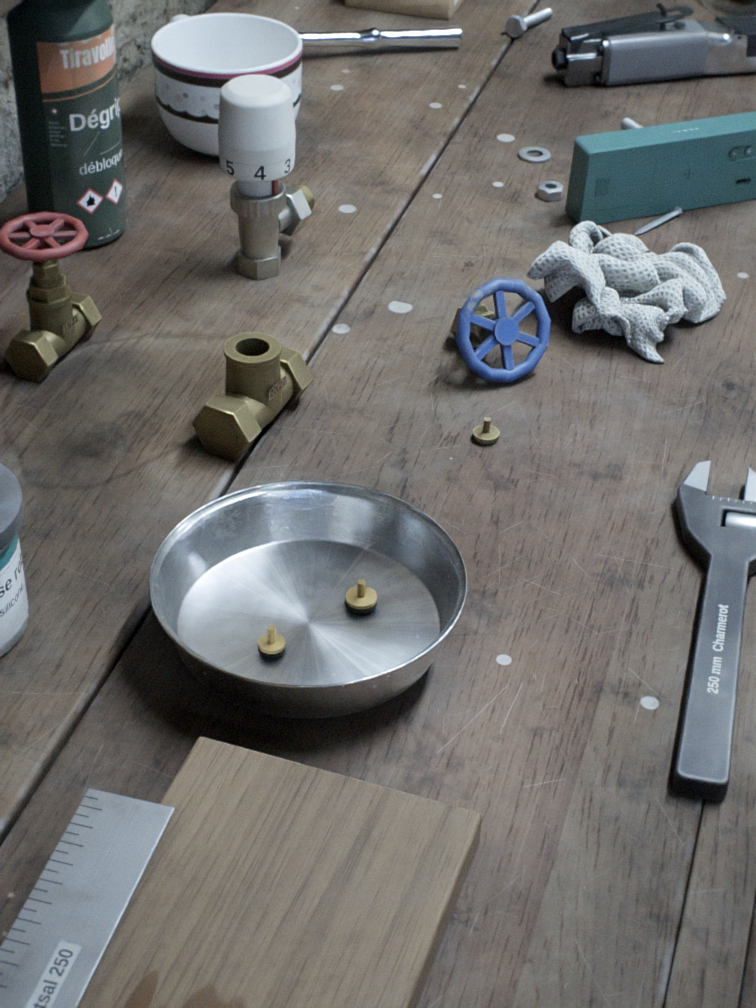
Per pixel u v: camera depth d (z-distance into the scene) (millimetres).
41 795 714
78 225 952
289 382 939
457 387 979
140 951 627
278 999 611
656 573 846
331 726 752
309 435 936
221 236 1120
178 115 1185
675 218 1159
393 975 621
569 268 1011
